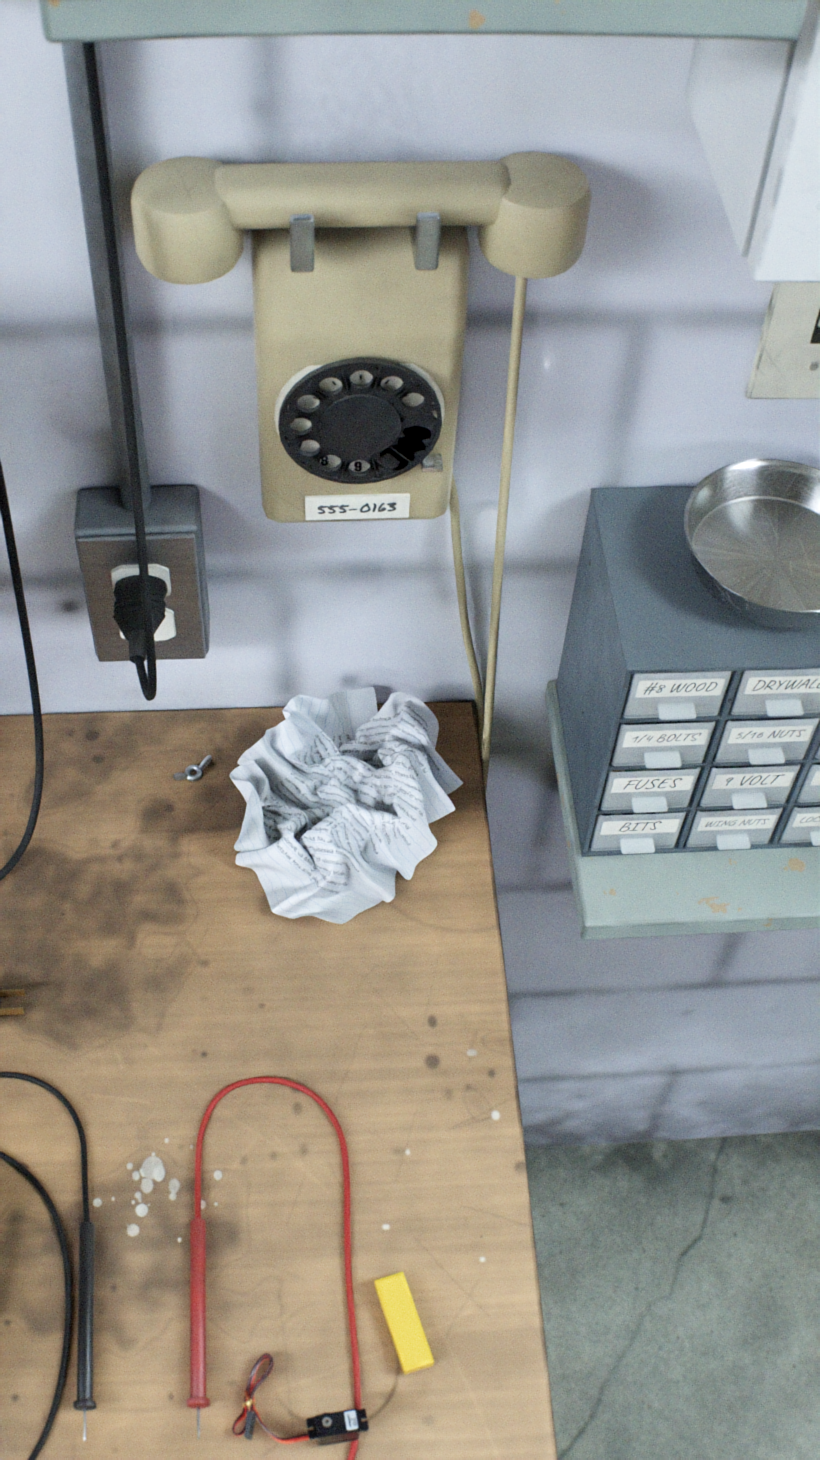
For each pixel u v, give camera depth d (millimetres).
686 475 962
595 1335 1708
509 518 985
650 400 911
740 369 894
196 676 1095
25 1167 915
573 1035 1595
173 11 444
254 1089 948
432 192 735
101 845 1050
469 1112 942
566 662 1066
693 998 1543
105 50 714
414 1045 968
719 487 927
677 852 1031
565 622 1069
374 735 1090
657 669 873
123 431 879
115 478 939
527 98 747
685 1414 1654
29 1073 951
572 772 1056
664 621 894
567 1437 1640
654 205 801
